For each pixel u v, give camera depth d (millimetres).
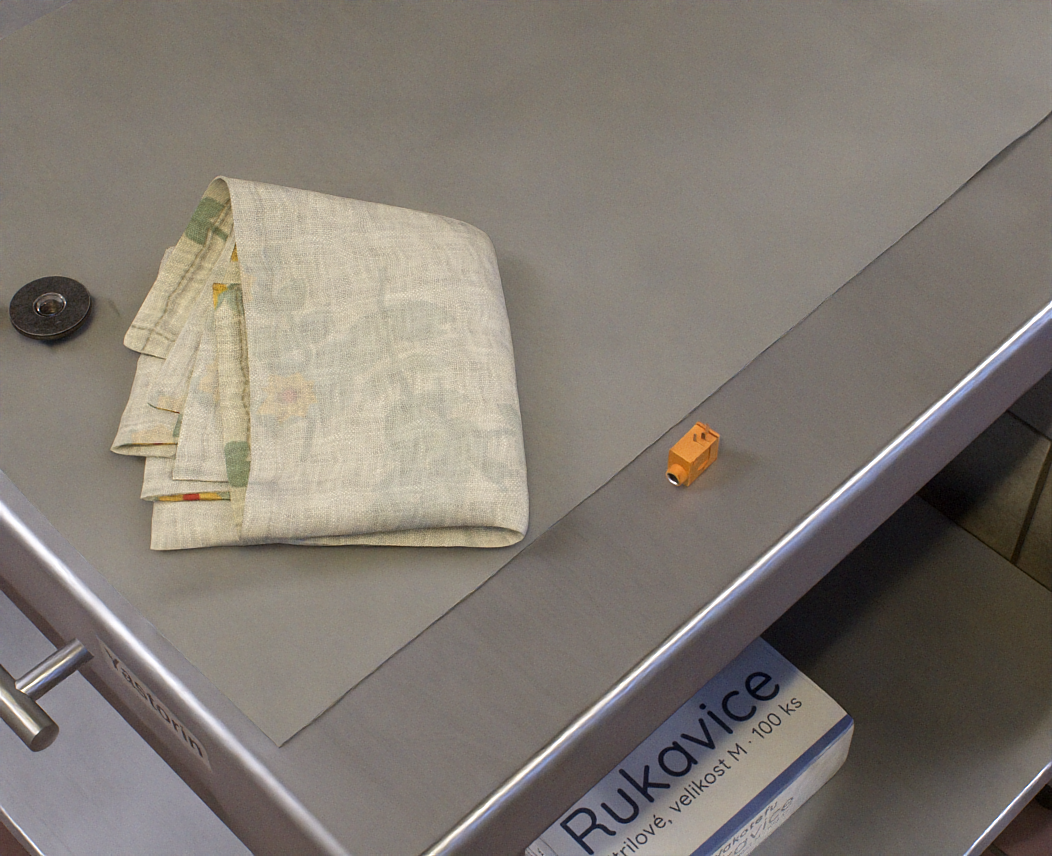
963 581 1333
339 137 633
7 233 606
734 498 538
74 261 598
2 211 612
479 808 478
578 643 508
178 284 573
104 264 597
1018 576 1335
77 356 572
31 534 533
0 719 1267
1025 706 1269
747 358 570
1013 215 609
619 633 510
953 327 579
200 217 583
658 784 1161
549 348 573
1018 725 1260
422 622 511
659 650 508
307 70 655
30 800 1229
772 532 531
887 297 587
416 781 482
